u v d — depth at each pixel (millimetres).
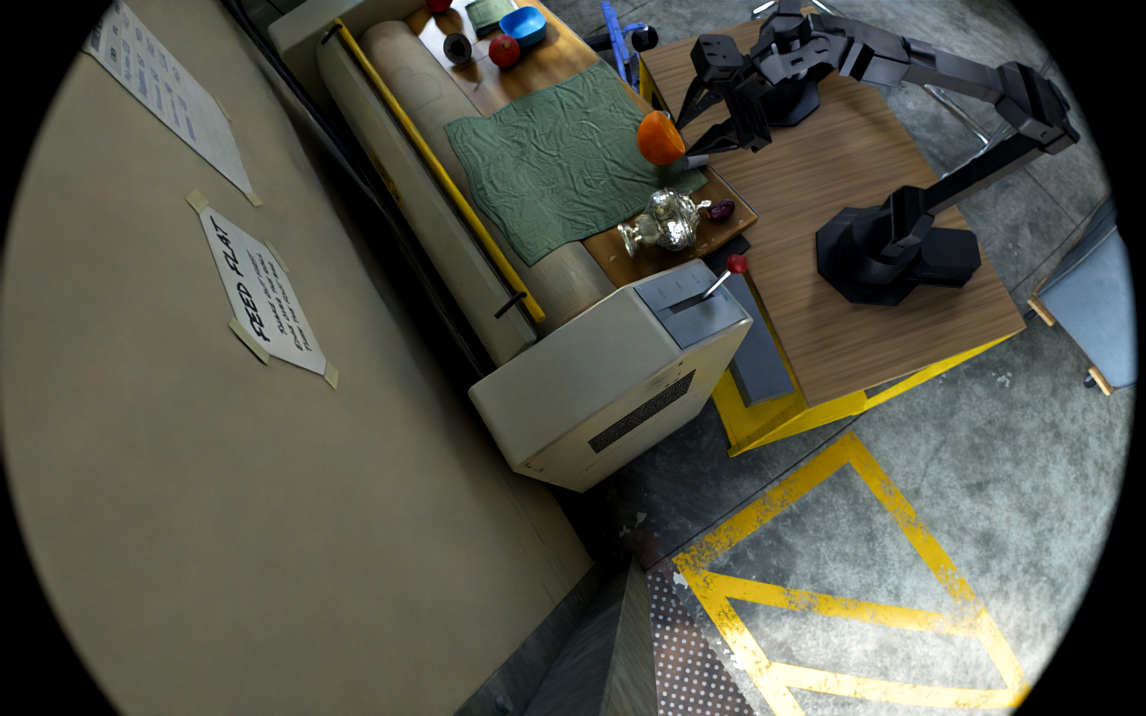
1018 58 1980
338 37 1138
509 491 1009
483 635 484
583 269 902
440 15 1216
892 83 507
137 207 351
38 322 207
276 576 276
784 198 982
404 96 1097
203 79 693
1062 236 1706
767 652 1474
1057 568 1380
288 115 1227
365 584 356
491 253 849
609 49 2298
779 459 1644
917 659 1391
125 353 261
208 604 218
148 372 272
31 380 187
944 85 515
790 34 550
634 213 950
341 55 1103
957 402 1603
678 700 1469
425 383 910
